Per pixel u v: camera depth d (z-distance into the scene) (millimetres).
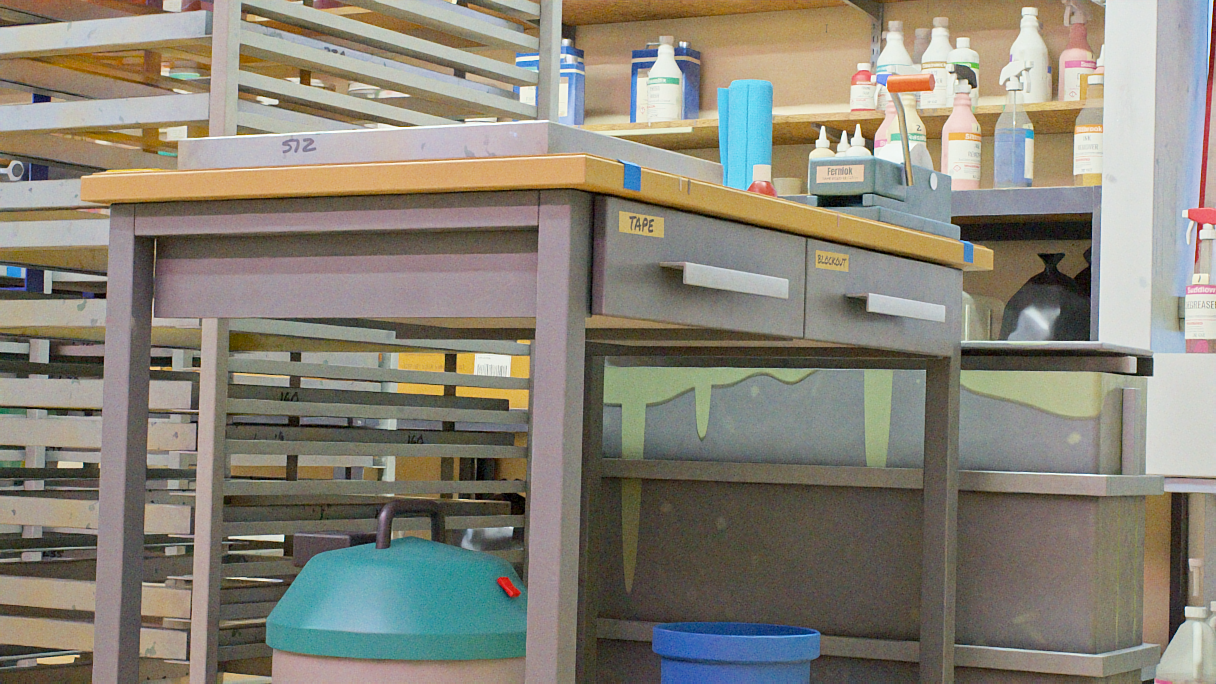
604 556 3813
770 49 6086
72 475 3766
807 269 2945
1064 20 5540
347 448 3361
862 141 5319
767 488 3671
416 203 2576
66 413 5244
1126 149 4638
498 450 3707
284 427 3264
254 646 3181
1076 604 3411
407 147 2576
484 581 2786
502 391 5768
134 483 2784
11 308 3284
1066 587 3420
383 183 2563
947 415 3403
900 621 3548
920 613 3410
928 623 3403
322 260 2687
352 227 2619
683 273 2597
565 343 2472
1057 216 5502
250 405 3171
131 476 2779
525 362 5741
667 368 3771
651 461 3755
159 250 2811
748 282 2727
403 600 2730
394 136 2586
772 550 3662
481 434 3697
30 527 4391
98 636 2777
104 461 2786
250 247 2741
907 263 3222
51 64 3406
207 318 2789
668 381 3769
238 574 3151
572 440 2482
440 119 3561
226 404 3086
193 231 2734
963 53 5410
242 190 2662
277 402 3222
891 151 3389
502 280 2563
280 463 4568
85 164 3702
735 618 3688
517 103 3749
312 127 3286
